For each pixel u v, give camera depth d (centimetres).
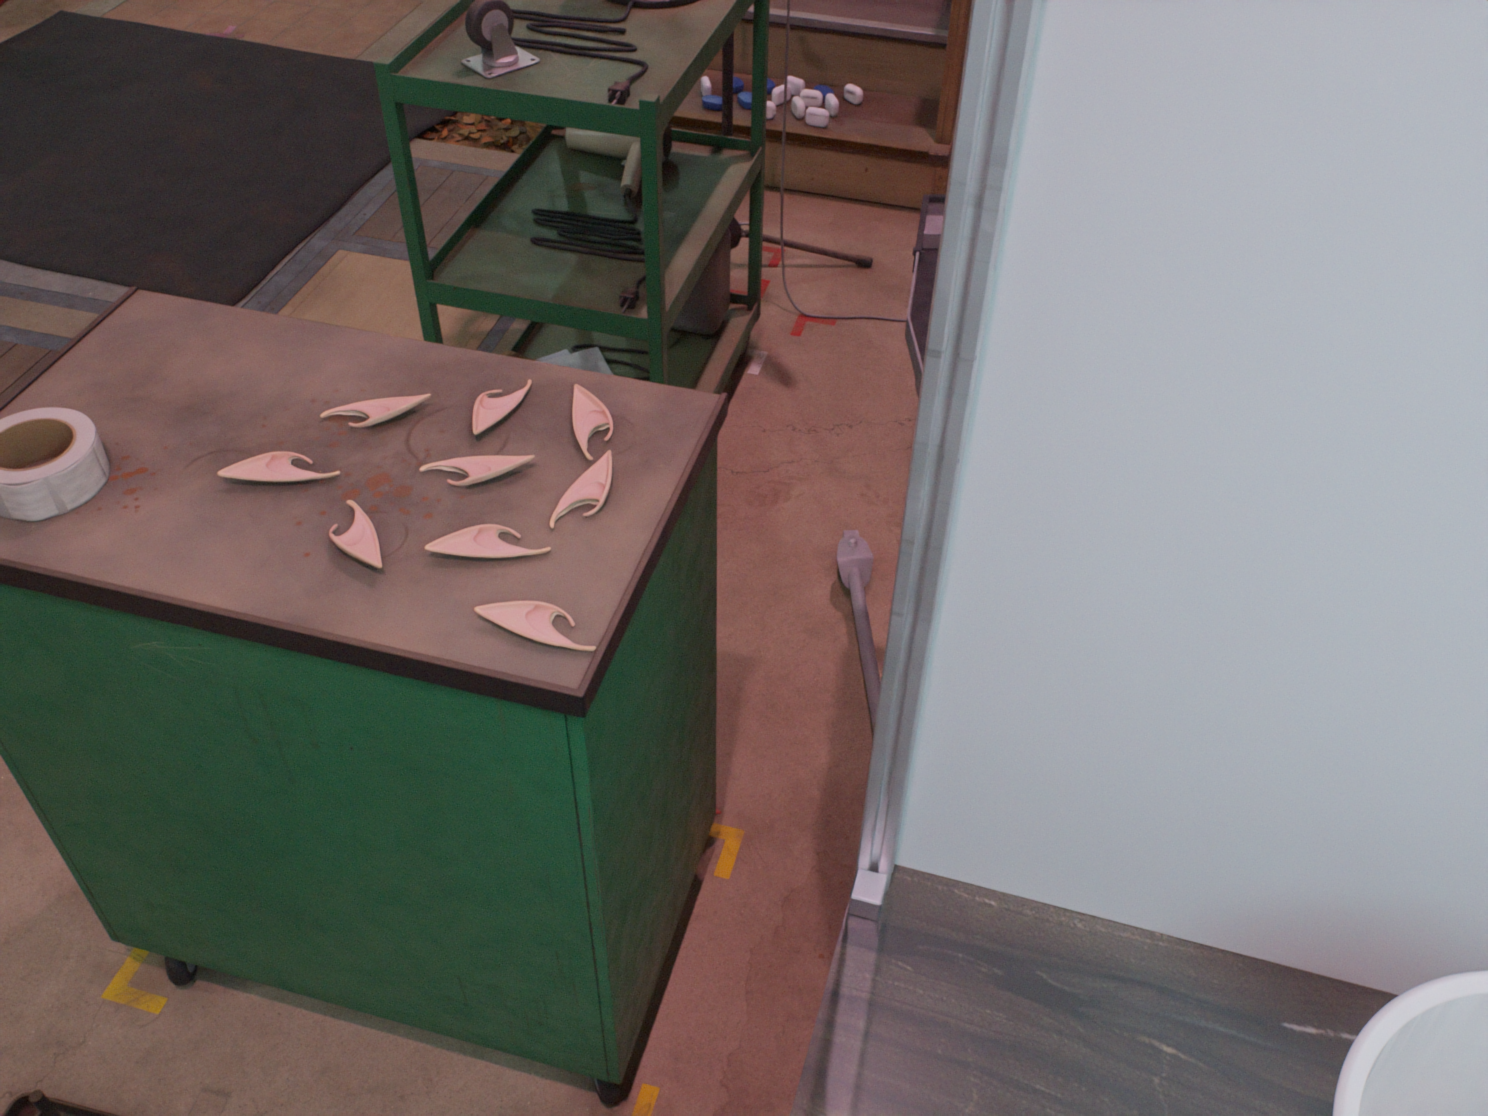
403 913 148.0
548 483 131.7
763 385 286.8
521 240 235.6
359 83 390.8
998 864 111.2
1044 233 72.1
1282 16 61.5
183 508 128.0
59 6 430.4
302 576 121.6
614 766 128.7
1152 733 95.5
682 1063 176.3
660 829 156.0
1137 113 66.4
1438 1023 80.9
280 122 371.7
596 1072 162.6
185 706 130.7
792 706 221.4
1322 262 68.7
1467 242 65.9
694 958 187.5
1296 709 89.9
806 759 213.4
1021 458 82.6
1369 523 78.4
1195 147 66.7
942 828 110.2
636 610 125.1
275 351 147.2
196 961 173.2
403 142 204.4
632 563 123.6
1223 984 107.8
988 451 83.0
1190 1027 105.1
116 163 352.9
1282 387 74.1
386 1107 171.4
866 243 330.8
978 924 111.4
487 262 230.1
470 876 138.2
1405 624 82.6
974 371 75.9
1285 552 81.6
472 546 123.3
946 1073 102.0
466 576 121.9
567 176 253.0
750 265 276.7
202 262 317.8
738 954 188.1
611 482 131.9
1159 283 72.1
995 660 95.2
